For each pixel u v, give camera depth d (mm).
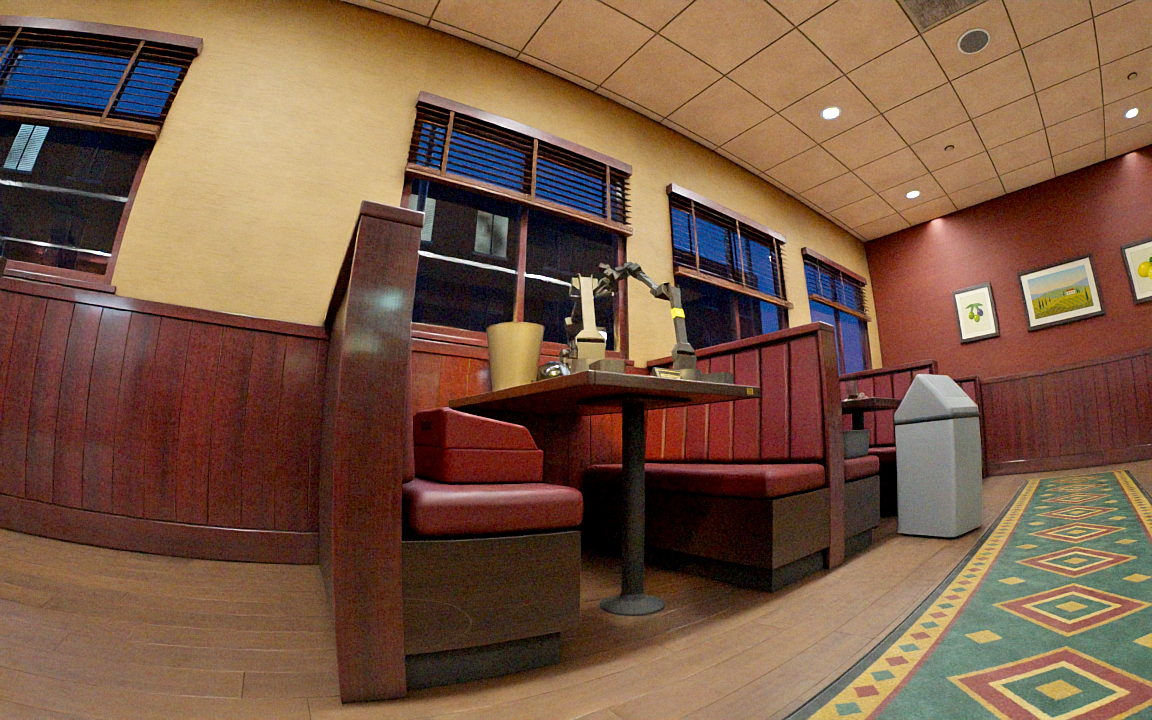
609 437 2582
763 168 3925
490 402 1801
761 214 3941
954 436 1837
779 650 988
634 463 1527
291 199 1887
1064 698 416
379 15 2278
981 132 2924
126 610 796
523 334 1918
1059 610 733
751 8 2259
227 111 1750
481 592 921
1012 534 1540
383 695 749
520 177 2579
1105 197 2766
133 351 1401
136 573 1059
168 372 1475
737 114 3237
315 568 1605
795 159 3740
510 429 1199
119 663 562
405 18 2354
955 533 1725
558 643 1013
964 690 584
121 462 1295
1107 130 2363
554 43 2632
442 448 1095
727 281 3354
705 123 3375
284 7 1958
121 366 1362
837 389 1886
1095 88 2017
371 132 2155
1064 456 2982
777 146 3584
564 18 2432
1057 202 3230
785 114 3175
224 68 1752
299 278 1859
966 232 4142
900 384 3035
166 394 1456
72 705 371
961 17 1941
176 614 885
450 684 854
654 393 1445
